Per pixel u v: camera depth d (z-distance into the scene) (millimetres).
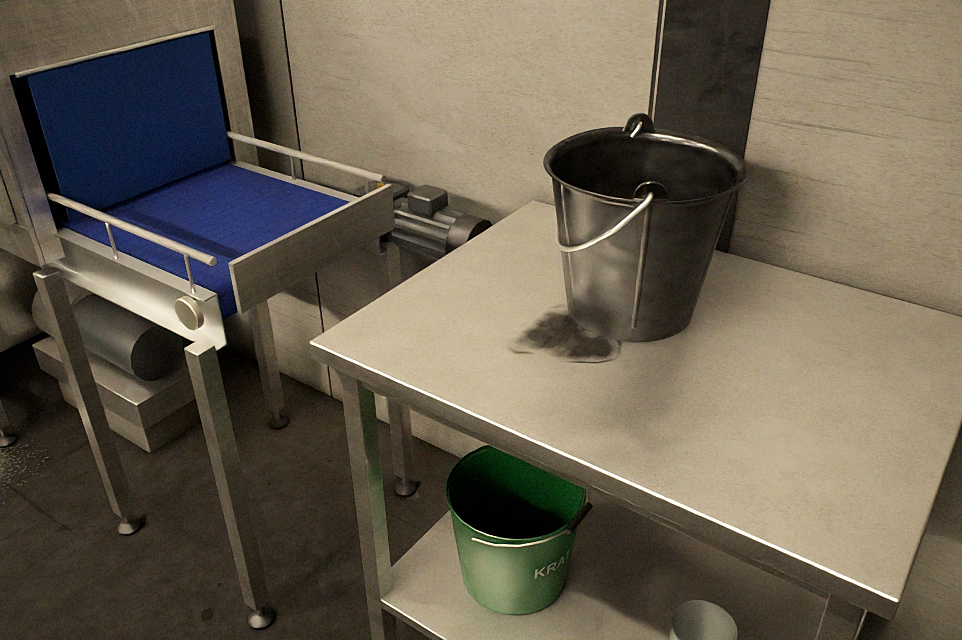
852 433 1141
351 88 1989
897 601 905
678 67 1492
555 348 1321
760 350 1313
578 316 1369
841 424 1157
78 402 1932
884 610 919
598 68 1588
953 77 1252
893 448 1114
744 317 1396
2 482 2316
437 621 1614
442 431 2378
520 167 1800
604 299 1298
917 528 992
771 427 1153
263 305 2292
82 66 1625
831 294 1458
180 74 1809
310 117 2118
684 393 1220
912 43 1264
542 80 1671
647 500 1057
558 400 1208
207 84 1873
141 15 1708
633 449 1116
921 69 1272
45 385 2698
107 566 2058
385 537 1599
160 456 2402
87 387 1909
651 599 1654
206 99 1883
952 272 1377
